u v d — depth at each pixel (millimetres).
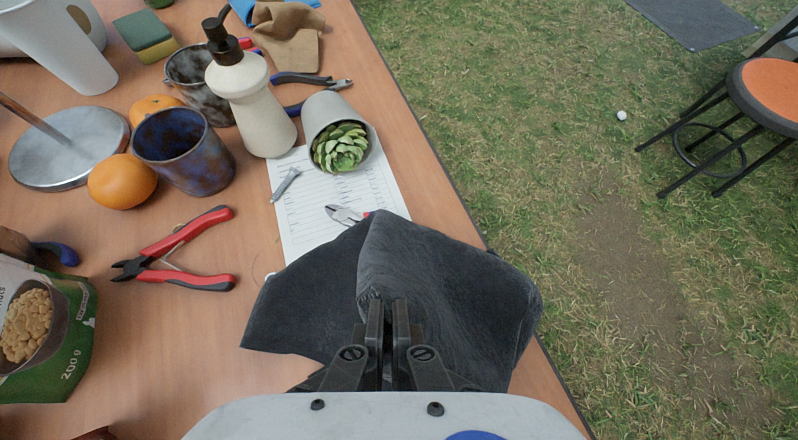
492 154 1361
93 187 354
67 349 290
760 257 1167
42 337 269
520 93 1542
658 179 1321
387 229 317
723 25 1843
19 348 253
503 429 70
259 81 330
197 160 347
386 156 437
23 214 383
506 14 1835
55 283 293
